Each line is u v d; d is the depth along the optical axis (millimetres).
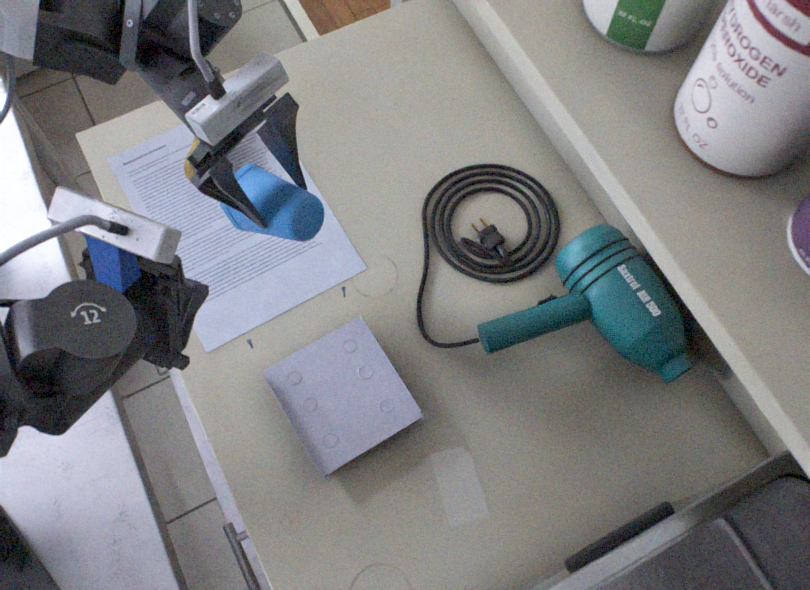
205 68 613
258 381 872
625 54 557
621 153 525
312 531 810
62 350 466
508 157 991
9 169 977
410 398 845
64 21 631
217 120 634
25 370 472
